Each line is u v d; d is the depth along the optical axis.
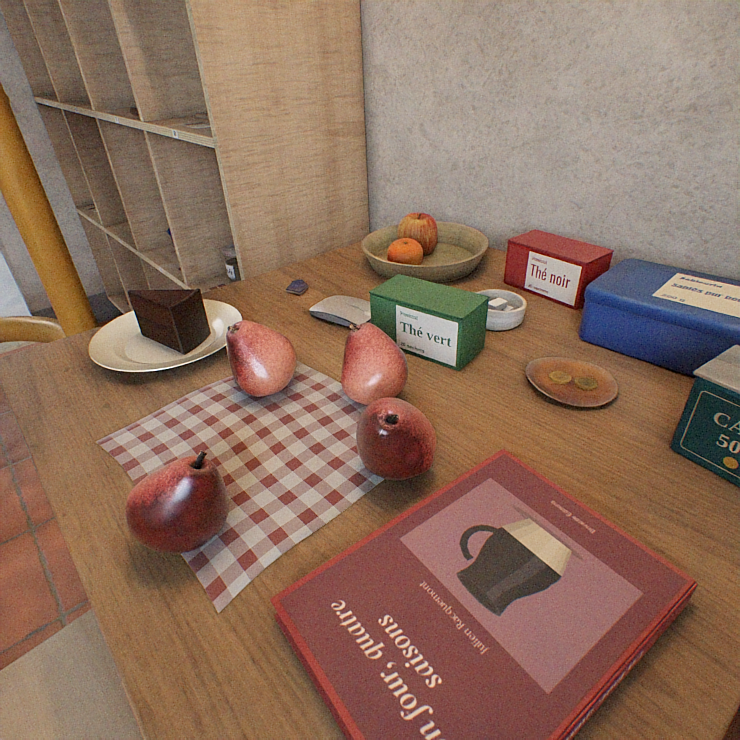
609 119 0.720
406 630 0.324
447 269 0.798
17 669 0.623
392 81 0.996
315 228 1.117
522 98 0.806
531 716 0.282
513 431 0.514
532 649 0.311
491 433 0.513
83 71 1.339
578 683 0.295
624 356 0.622
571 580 0.349
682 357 0.574
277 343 0.556
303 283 0.841
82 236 2.209
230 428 0.536
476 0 0.804
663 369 0.595
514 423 0.524
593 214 0.789
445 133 0.946
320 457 0.492
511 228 0.914
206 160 1.269
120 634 0.354
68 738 0.559
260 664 0.332
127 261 1.949
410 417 0.424
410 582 0.352
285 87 0.948
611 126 0.722
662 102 0.664
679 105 0.651
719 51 0.602
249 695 0.317
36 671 0.620
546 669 0.302
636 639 0.315
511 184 0.880
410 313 0.614
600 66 0.704
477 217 0.963
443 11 0.855
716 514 0.418
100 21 1.323
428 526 0.392
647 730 0.294
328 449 0.501
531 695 0.290
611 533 0.380
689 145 0.660
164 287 1.705
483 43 0.822
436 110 0.942
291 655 0.336
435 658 0.309
